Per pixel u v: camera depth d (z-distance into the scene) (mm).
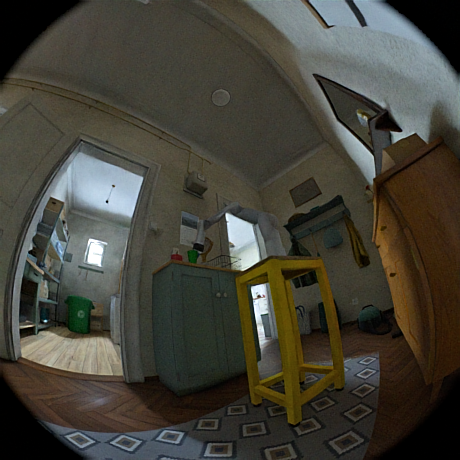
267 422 325
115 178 2870
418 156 245
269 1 242
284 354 434
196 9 636
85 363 690
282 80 1662
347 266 1917
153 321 1003
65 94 898
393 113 381
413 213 266
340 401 314
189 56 1278
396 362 347
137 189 3295
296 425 258
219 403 531
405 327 392
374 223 647
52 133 695
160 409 416
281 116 2242
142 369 762
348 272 1881
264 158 3044
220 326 992
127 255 1114
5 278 262
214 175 2603
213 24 887
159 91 1648
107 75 1139
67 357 627
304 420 280
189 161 2192
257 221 1046
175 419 353
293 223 2607
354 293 1724
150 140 1856
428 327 150
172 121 2124
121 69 1154
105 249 3846
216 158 2862
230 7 487
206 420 367
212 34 1029
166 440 193
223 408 476
